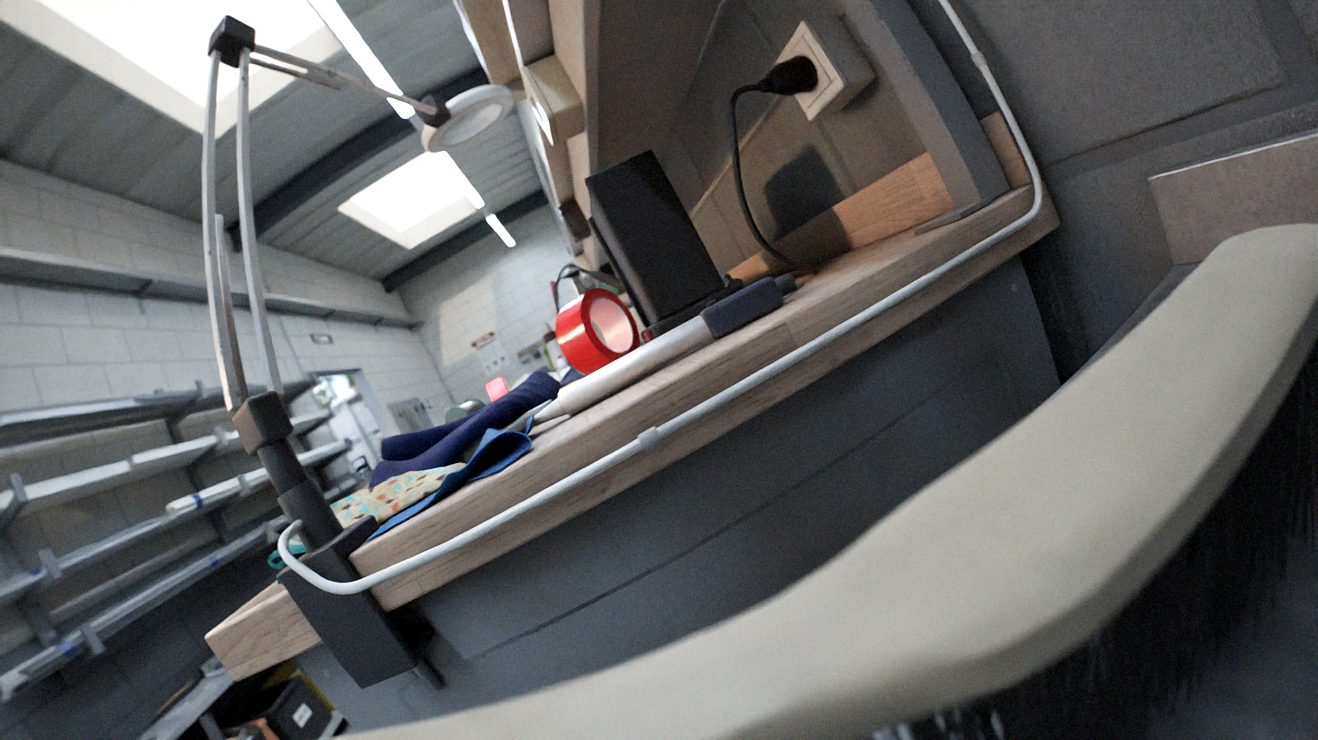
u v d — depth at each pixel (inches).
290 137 98.21
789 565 11.46
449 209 227.06
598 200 19.03
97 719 26.11
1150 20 5.55
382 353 203.15
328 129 107.29
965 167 11.30
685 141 35.37
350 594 8.18
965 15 10.08
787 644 2.02
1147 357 2.29
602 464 8.83
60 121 36.92
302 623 8.26
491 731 2.17
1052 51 8.42
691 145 34.76
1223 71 4.67
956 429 12.13
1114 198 9.13
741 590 11.28
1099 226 10.03
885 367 11.51
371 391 177.34
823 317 9.89
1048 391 12.69
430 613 9.93
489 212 203.73
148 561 49.93
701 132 31.80
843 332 9.53
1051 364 12.66
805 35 14.60
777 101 21.71
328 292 172.24
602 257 73.49
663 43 21.77
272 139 94.15
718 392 9.59
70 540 35.27
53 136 37.52
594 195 19.00
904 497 11.94
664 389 9.40
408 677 9.88
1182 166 6.50
